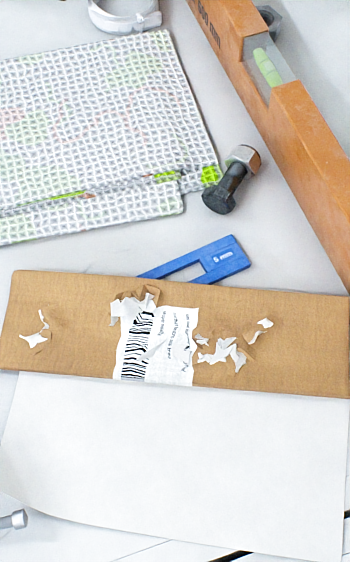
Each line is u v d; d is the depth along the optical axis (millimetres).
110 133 569
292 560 436
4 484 434
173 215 546
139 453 462
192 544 438
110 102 584
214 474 456
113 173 551
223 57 601
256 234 538
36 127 572
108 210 541
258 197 553
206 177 557
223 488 453
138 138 567
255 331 494
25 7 647
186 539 439
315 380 478
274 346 492
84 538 440
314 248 532
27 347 490
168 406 476
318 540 439
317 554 436
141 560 434
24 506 449
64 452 463
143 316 497
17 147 564
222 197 525
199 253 525
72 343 492
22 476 447
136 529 441
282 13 642
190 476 455
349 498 450
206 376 479
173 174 553
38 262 527
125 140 566
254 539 439
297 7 645
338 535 440
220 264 521
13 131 571
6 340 495
